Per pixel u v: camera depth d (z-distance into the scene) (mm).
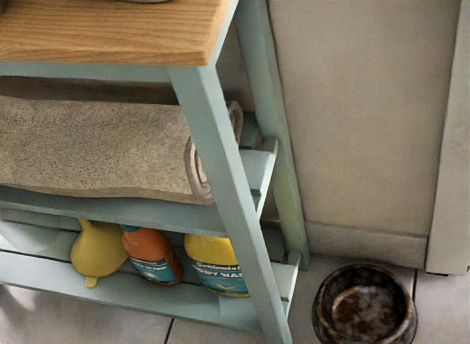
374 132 797
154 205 763
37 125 794
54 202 809
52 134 784
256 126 793
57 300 1186
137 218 758
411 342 959
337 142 836
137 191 715
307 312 1040
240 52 751
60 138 777
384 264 1053
